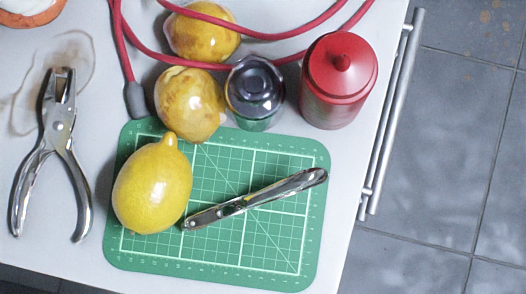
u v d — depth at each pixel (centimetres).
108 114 105.1
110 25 105.9
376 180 114.1
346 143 104.7
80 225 104.1
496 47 193.5
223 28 100.6
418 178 191.4
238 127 104.9
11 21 101.0
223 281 103.3
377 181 114.0
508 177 191.3
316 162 104.3
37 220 104.2
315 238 103.6
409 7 194.3
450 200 191.0
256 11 106.0
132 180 98.4
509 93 193.0
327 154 104.3
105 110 105.2
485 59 193.3
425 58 193.4
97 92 105.3
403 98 114.9
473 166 191.5
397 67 129.3
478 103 192.6
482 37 193.7
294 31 104.4
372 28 105.7
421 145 192.0
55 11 101.2
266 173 104.2
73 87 103.9
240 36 103.1
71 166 103.2
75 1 106.2
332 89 87.4
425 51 193.6
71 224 104.1
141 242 103.7
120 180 99.3
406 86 115.1
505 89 192.8
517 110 192.4
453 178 191.4
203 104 100.0
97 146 104.8
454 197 191.0
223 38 100.5
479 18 194.0
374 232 190.8
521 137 191.9
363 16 105.8
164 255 103.5
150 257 103.5
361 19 105.8
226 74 105.4
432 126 192.3
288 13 105.9
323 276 103.5
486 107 192.5
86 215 102.8
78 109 105.2
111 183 104.5
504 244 190.2
